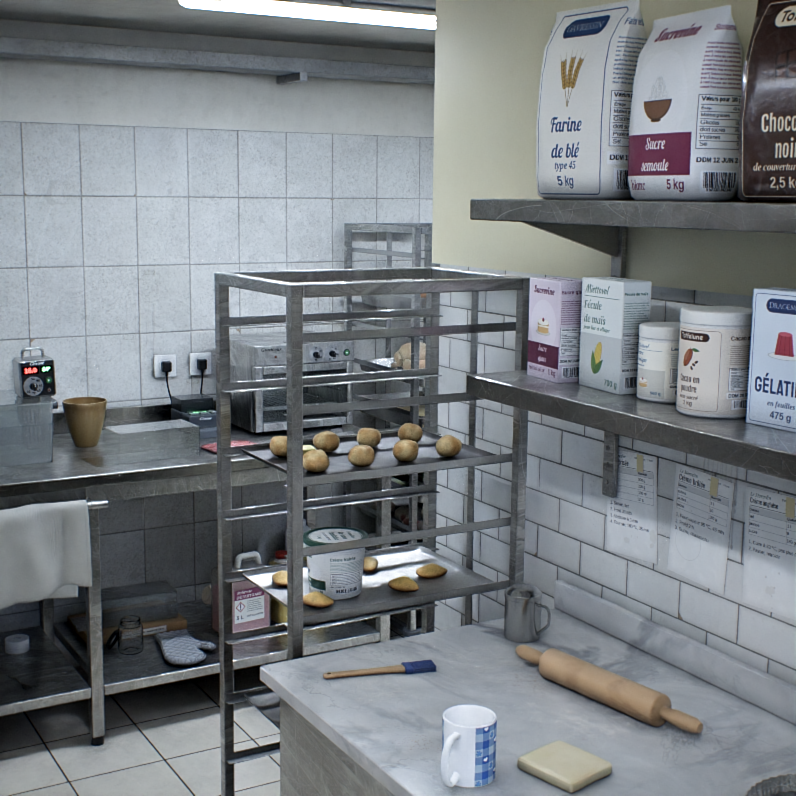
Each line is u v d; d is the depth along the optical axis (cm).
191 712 420.2
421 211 504.8
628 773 186.5
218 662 412.3
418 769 187.0
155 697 432.3
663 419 193.3
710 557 223.7
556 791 180.6
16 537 360.0
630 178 206.3
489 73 273.5
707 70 189.4
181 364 462.7
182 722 412.2
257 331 476.2
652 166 199.5
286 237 476.4
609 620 244.4
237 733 404.3
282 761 227.2
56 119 426.6
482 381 234.5
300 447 231.3
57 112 426.4
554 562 265.7
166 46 442.0
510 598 239.4
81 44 406.5
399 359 473.3
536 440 268.1
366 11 338.6
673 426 189.2
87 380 445.6
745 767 188.9
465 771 181.0
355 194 488.5
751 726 203.5
